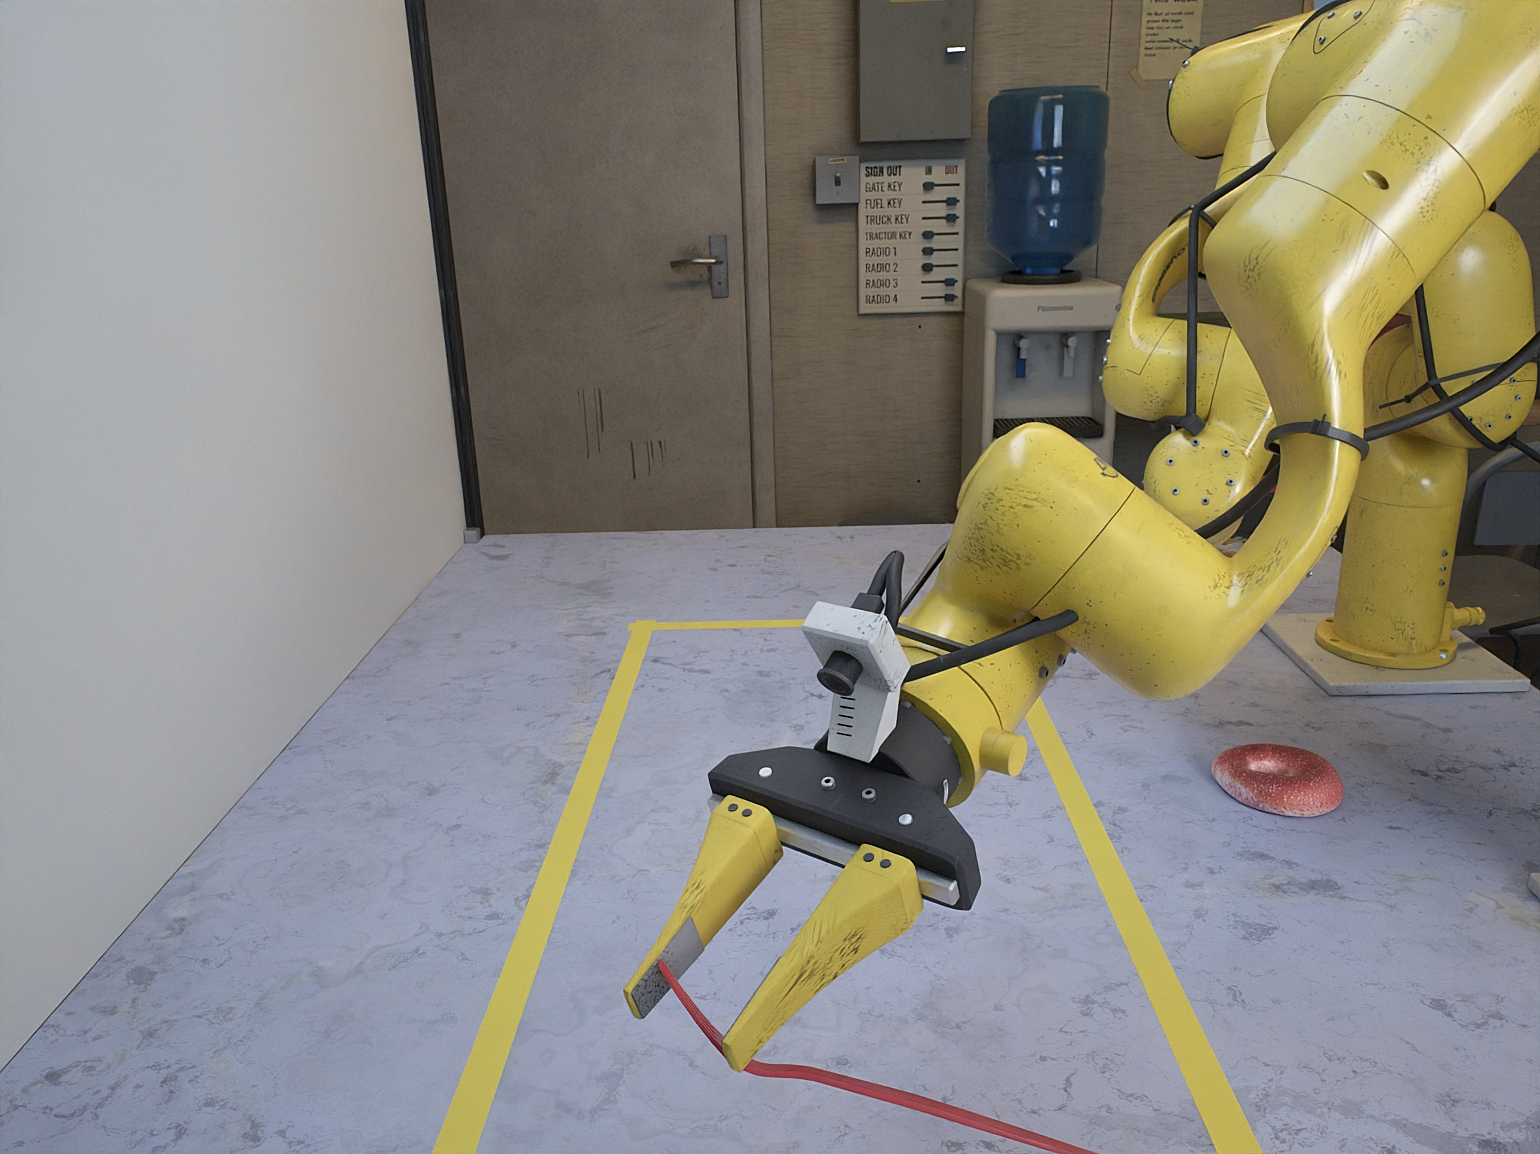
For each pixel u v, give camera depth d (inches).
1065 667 46.50
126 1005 28.88
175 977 29.85
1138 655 20.16
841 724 20.19
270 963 30.27
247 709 39.14
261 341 40.81
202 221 36.91
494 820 36.71
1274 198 19.63
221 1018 28.32
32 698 28.22
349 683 47.21
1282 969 28.81
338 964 30.15
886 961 29.57
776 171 112.28
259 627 40.15
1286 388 20.24
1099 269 115.07
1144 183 112.48
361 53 51.06
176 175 35.41
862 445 120.84
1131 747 39.97
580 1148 24.17
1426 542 43.07
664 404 119.88
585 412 120.18
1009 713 21.50
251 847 35.65
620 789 38.33
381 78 53.50
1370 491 43.64
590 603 55.24
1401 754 38.92
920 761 20.08
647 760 40.18
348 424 48.58
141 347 33.29
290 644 42.56
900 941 30.32
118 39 32.50
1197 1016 27.32
